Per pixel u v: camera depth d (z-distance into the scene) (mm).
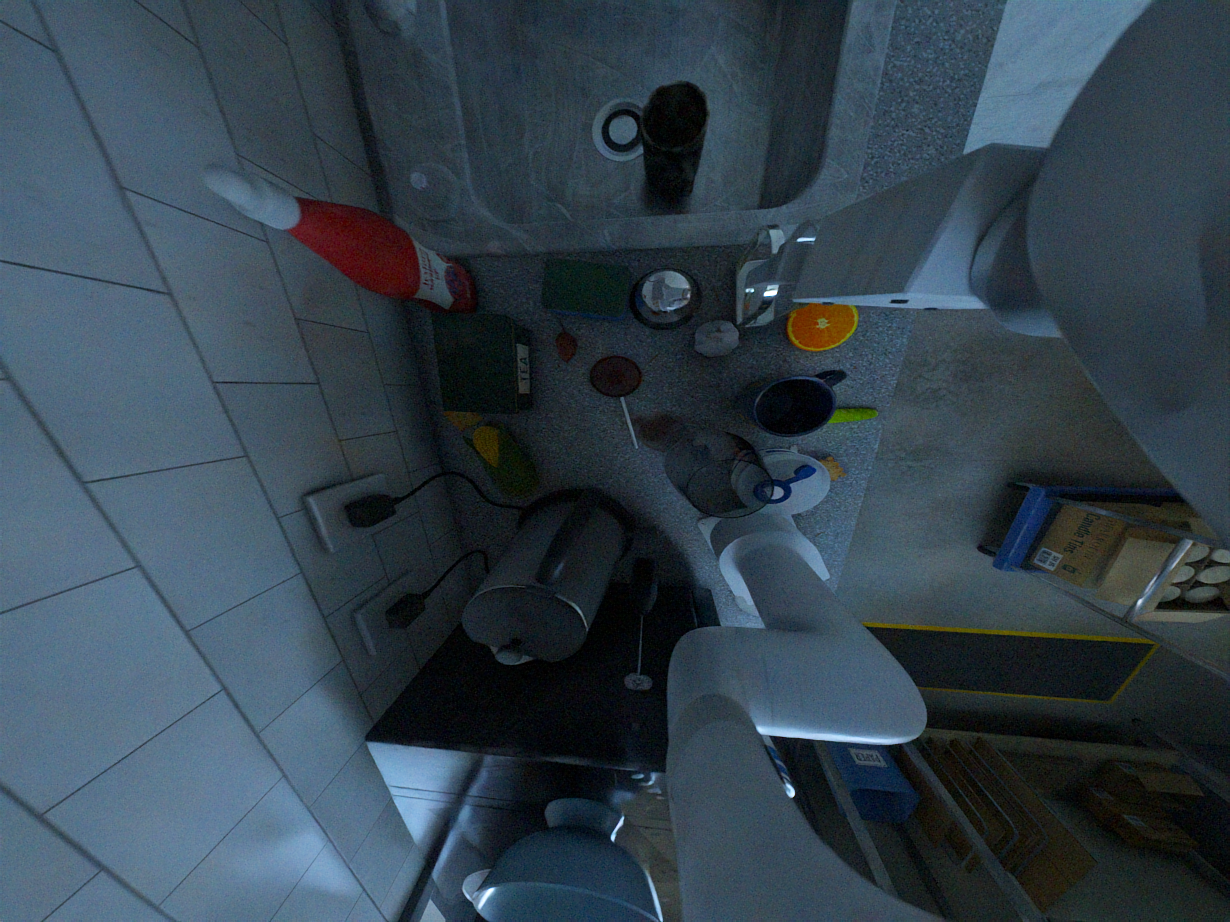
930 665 1647
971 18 269
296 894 291
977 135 847
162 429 205
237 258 240
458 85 320
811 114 329
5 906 158
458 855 351
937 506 1342
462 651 377
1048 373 1127
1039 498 1131
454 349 337
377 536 368
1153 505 1097
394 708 310
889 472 1309
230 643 241
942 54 278
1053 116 789
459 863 358
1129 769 1506
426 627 452
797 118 357
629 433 431
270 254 261
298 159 279
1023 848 1293
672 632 403
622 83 427
